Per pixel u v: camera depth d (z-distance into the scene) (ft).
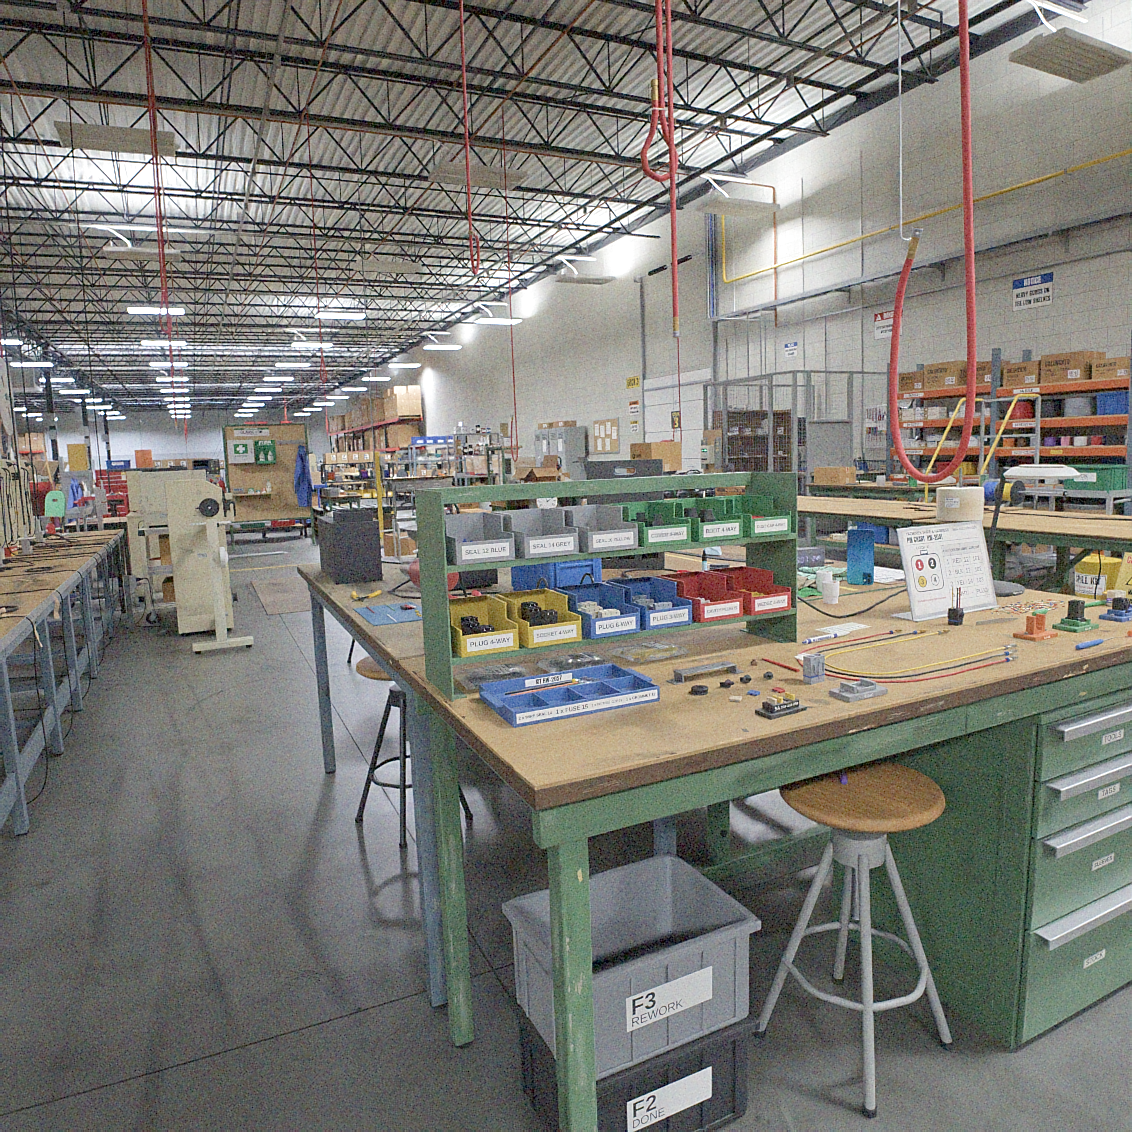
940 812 4.955
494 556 4.477
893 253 34.638
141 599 25.214
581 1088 3.681
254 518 39.626
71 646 13.734
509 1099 5.166
